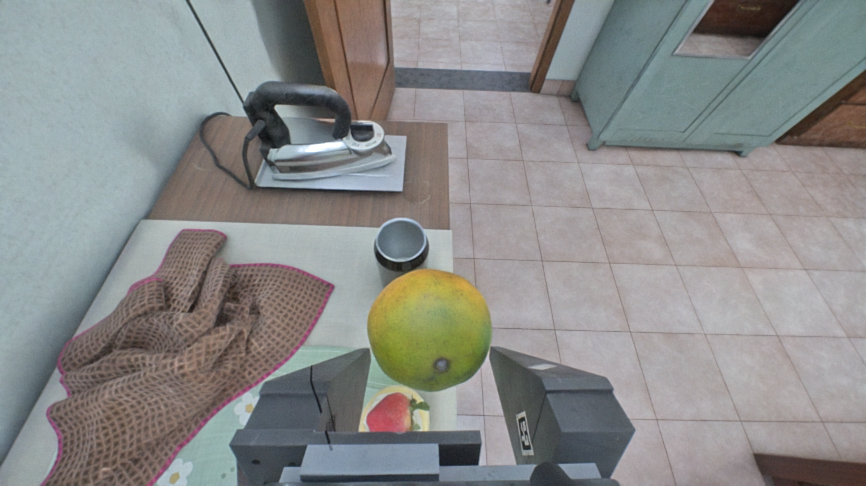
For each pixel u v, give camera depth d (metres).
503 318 1.230
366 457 0.090
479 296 0.191
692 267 1.362
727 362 1.160
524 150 1.709
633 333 1.210
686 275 1.342
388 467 0.087
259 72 0.857
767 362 1.162
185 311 0.389
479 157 1.674
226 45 0.710
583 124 1.830
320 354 0.392
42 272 0.374
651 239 1.432
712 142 1.602
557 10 1.594
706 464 0.996
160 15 0.529
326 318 0.417
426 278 0.183
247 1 0.785
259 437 0.095
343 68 1.024
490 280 1.312
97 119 0.433
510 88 1.992
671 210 1.520
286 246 0.472
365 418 0.318
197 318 0.347
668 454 1.009
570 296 1.283
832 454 1.013
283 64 0.999
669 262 1.373
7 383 0.343
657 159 1.697
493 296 1.276
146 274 0.443
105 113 0.443
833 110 1.519
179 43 0.573
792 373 1.143
